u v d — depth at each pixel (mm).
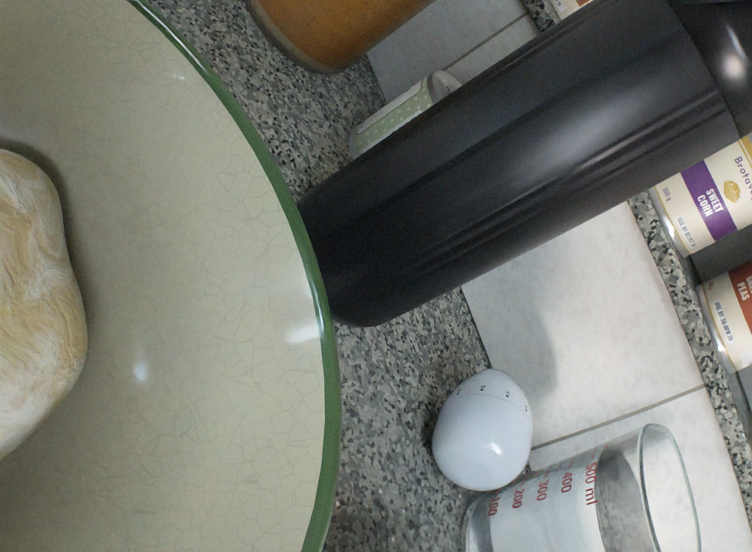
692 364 370
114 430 182
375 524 290
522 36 445
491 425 319
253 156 203
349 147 435
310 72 440
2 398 131
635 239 395
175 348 197
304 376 183
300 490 160
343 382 321
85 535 153
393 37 514
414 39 501
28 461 166
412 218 284
